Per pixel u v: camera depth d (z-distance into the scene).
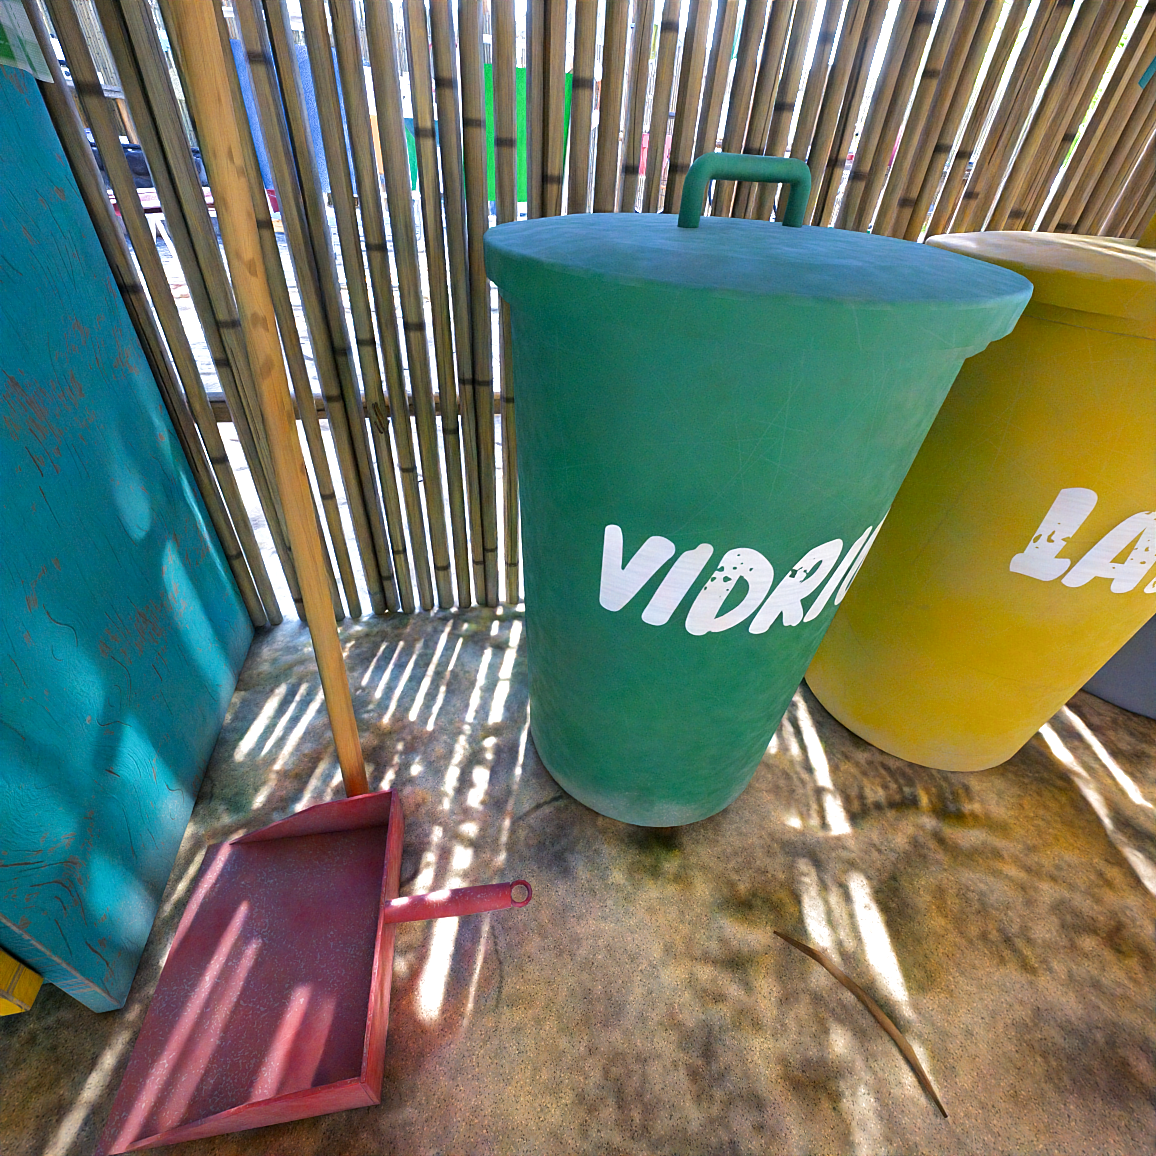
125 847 0.467
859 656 0.657
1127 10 0.576
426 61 0.487
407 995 0.470
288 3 4.979
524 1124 0.412
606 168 0.553
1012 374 0.443
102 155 0.476
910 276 0.279
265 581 0.764
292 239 0.543
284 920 0.501
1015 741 0.635
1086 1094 0.442
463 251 0.578
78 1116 0.403
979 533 0.504
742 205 0.602
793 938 0.517
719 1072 0.440
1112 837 0.616
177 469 0.609
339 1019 0.447
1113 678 0.754
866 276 0.272
